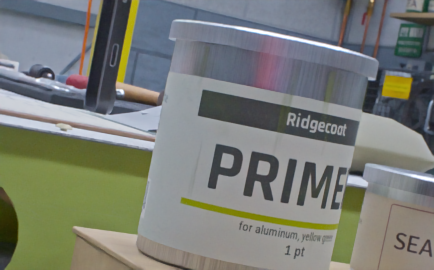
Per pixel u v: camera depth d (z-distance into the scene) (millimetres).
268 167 450
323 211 467
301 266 464
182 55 470
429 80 3051
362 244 537
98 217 595
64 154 581
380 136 772
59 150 580
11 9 3952
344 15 4407
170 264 465
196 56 461
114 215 599
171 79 477
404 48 4054
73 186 586
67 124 641
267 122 448
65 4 4063
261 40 443
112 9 982
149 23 4091
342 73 458
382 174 525
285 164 452
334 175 467
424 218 513
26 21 4013
